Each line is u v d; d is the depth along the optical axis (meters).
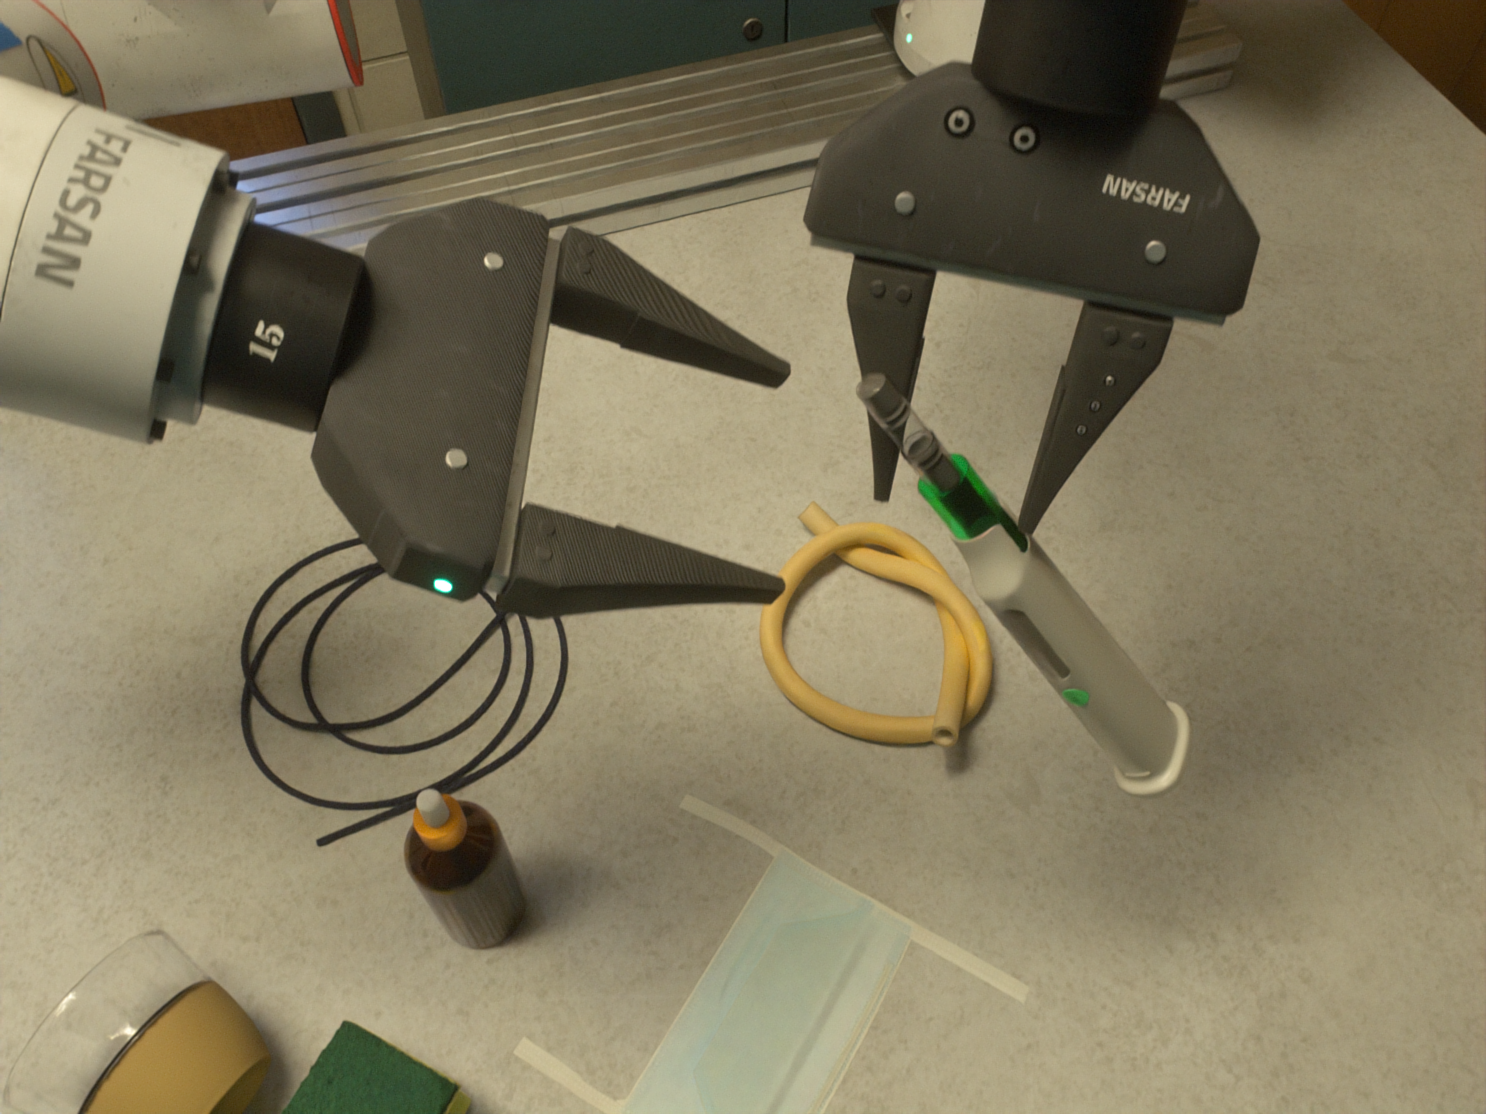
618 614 0.737
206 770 0.683
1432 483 0.788
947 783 0.676
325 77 0.745
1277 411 0.822
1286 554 0.758
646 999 0.614
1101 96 0.320
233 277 0.315
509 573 0.332
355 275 0.330
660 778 0.679
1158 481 0.790
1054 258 0.354
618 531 0.347
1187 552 0.760
